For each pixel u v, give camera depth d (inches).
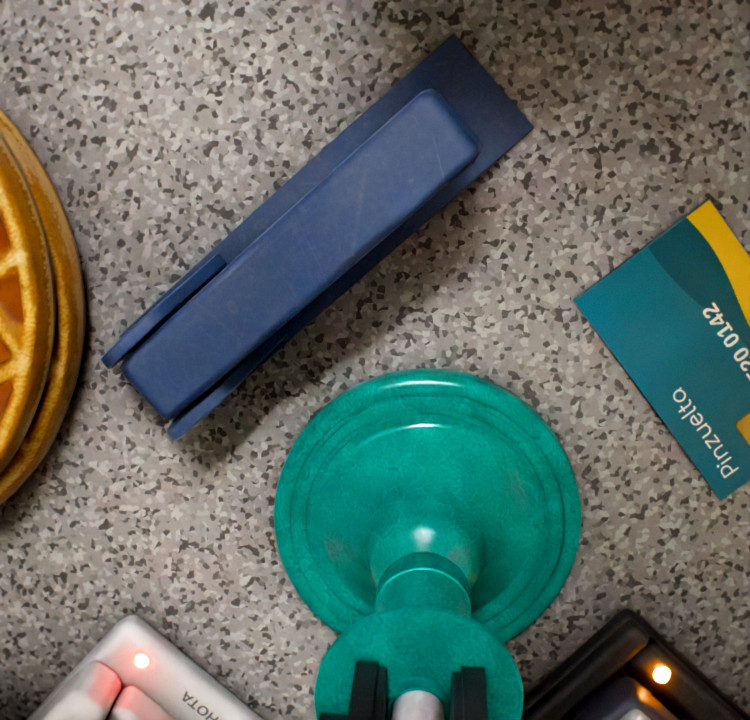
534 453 14.05
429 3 13.14
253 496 14.77
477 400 13.92
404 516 13.06
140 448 14.69
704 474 14.32
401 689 9.92
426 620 9.91
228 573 15.06
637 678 14.45
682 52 13.11
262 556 14.97
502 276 13.89
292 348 14.25
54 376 13.72
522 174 13.58
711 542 14.60
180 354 12.67
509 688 10.03
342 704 10.16
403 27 13.23
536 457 14.06
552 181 13.58
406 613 9.90
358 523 13.87
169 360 12.73
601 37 13.13
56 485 14.88
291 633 15.22
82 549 15.09
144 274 14.12
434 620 9.91
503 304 13.98
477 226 13.76
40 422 13.87
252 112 13.56
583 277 13.84
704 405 14.10
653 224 13.64
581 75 13.25
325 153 13.47
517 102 13.37
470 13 13.14
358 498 13.93
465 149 11.38
